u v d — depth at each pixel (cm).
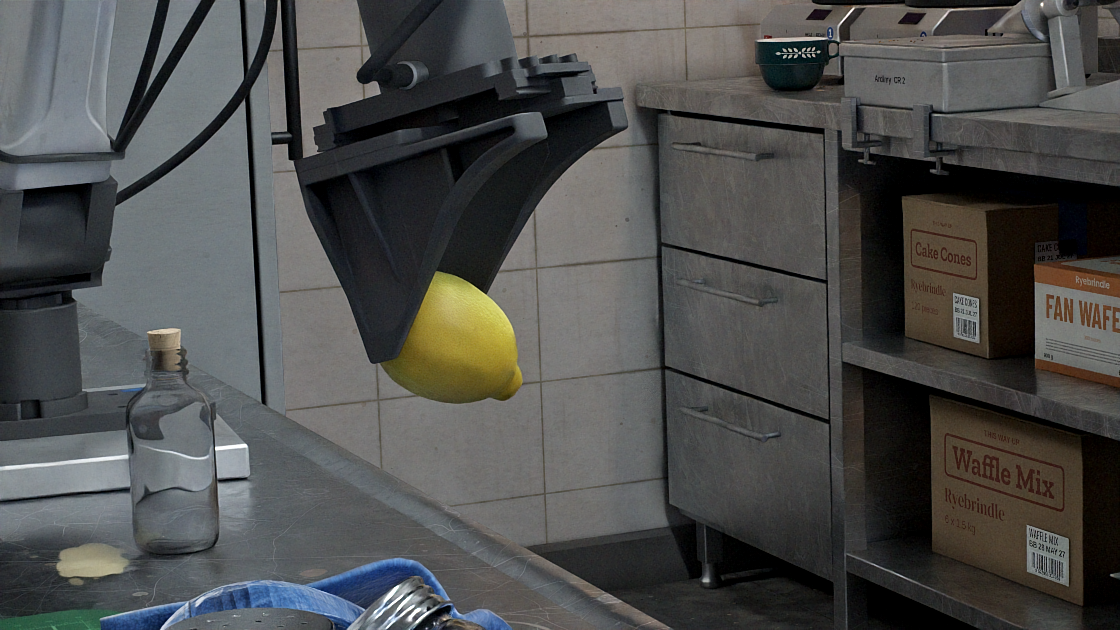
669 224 434.5
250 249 211.3
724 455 423.1
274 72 409.9
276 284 212.8
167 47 206.3
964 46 344.4
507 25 99.6
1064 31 344.9
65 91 126.3
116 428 133.6
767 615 425.9
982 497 370.6
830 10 414.0
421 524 117.7
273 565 111.0
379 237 97.5
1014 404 339.2
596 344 439.3
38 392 132.6
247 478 129.1
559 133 102.4
